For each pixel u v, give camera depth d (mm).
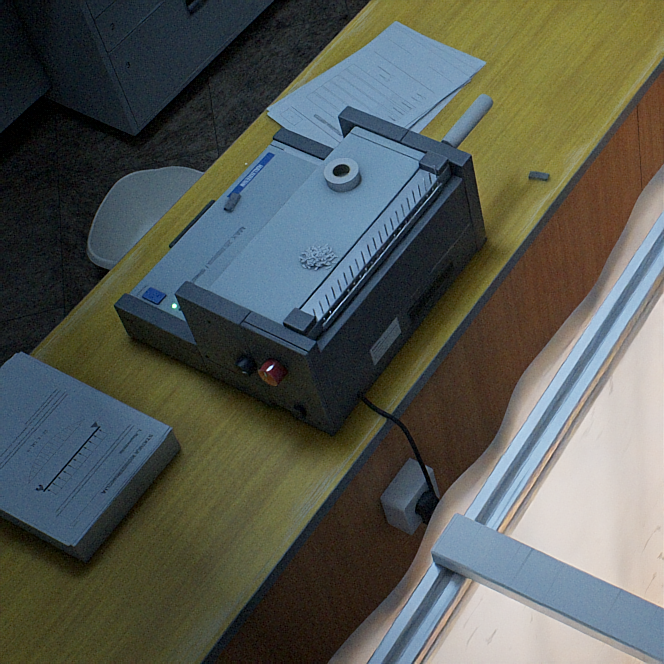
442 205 2307
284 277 2195
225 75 4085
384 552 2460
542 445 1168
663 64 2762
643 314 1268
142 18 3721
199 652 2049
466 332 2444
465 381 2507
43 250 3714
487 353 2547
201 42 3951
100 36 3616
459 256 2419
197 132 3951
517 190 2562
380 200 2283
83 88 3806
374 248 2226
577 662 1624
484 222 2519
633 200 2903
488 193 2560
